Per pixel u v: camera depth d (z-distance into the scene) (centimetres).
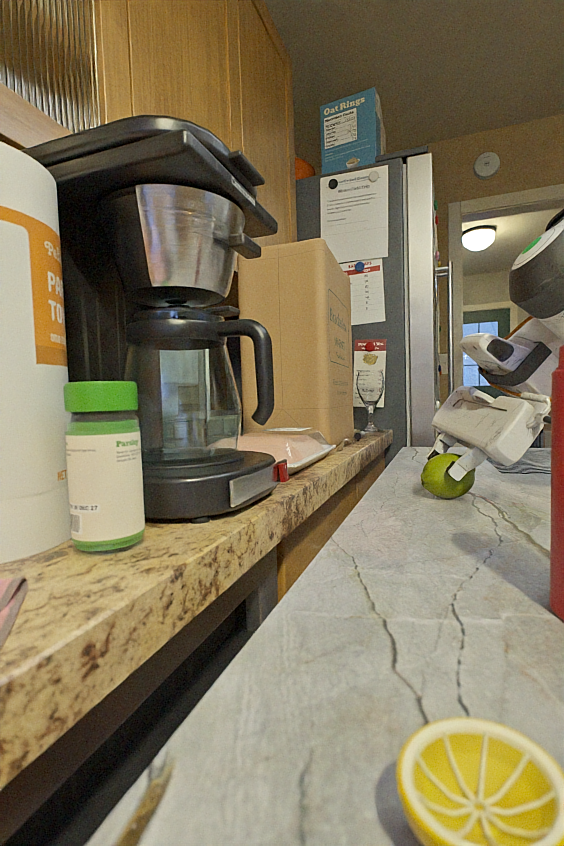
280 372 85.6
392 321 138.6
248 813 15.3
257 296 86.1
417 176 133.5
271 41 126.1
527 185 232.8
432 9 162.0
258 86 116.9
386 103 213.2
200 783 16.6
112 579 26.3
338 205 142.1
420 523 49.3
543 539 42.7
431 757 14.8
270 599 50.1
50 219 33.1
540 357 53.9
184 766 17.4
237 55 103.6
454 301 247.3
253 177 43.9
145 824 15.0
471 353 59.2
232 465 42.5
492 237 376.7
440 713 19.8
